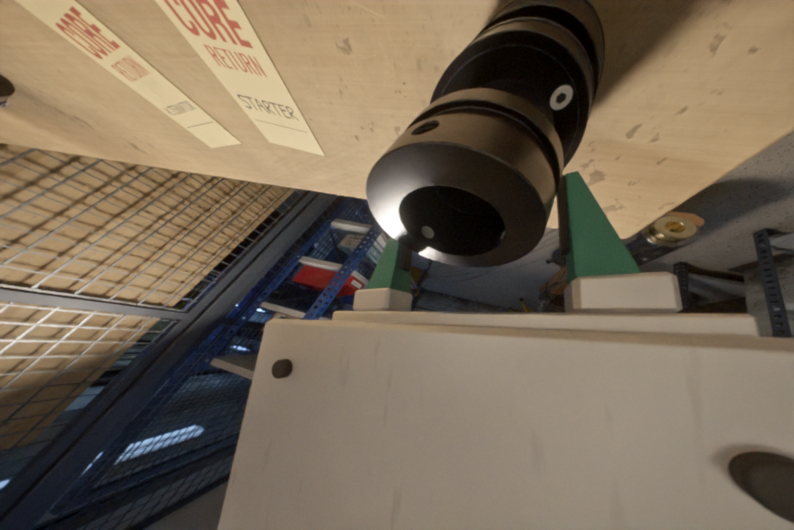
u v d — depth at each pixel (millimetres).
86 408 556
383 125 112
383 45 80
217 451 1067
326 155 144
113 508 733
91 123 180
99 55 115
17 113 195
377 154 131
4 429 472
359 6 72
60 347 498
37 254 431
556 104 56
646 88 73
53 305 451
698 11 56
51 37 113
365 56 85
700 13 57
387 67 86
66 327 495
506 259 65
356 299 76
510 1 63
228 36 90
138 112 151
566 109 57
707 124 78
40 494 528
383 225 64
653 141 87
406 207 59
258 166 176
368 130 117
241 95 116
